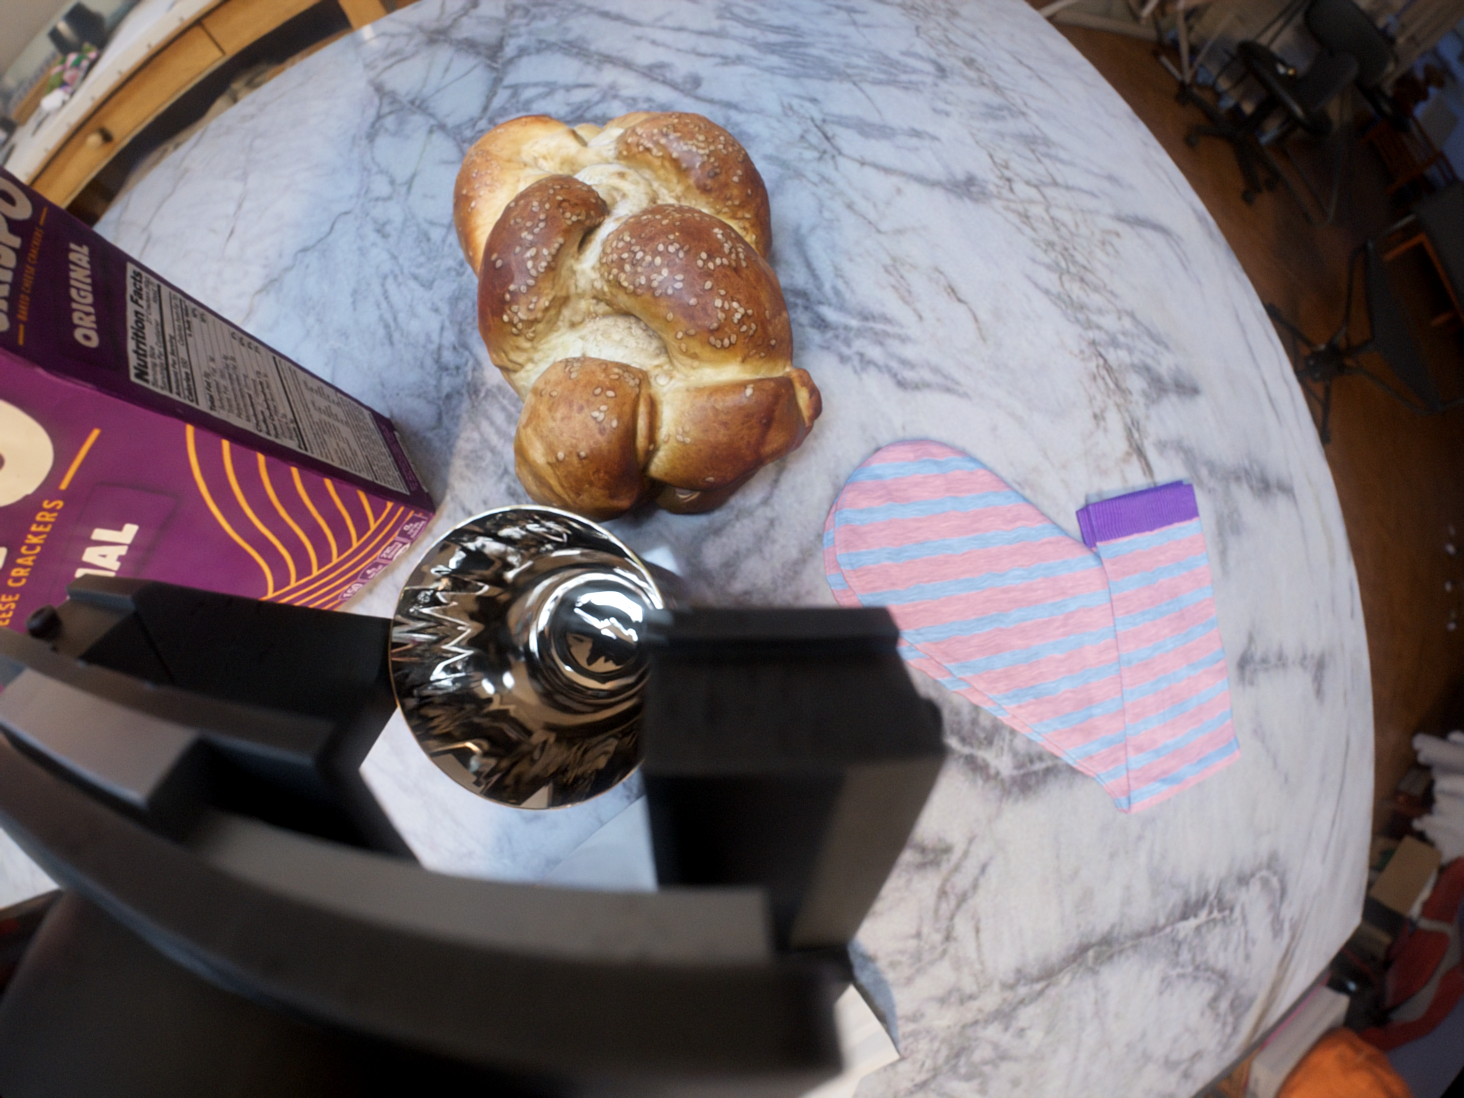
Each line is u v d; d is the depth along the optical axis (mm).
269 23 362
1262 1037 164
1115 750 196
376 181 240
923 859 195
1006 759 201
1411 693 897
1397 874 602
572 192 156
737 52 255
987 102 254
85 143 294
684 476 178
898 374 224
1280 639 209
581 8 264
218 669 60
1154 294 236
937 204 238
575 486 165
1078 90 262
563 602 207
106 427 62
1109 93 265
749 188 181
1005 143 248
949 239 235
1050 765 201
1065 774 200
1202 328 234
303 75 262
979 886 193
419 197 237
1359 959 481
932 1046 179
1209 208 1120
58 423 50
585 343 175
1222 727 192
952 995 184
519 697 176
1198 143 1125
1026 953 187
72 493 62
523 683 184
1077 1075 171
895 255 233
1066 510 217
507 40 259
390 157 242
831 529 212
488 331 170
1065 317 231
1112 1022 177
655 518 214
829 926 51
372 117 249
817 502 215
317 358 223
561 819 196
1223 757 186
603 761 139
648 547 212
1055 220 240
